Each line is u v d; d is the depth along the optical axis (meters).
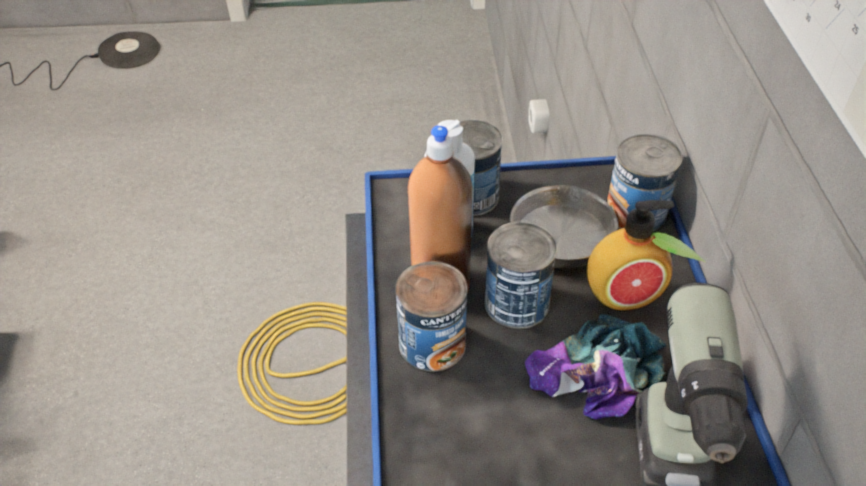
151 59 3.272
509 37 2.844
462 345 1.090
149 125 3.012
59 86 3.167
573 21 1.891
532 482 0.984
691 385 0.821
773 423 1.002
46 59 3.295
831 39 0.823
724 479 0.983
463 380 1.081
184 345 2.346
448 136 1.005
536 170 1.352
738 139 1.046
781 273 0.954
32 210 2.728
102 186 2.799
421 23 3.421
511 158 2.848
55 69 3.250
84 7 3.393
